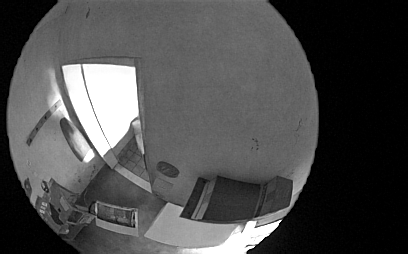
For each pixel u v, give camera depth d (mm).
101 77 1121
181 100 304
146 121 435
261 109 192
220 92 235
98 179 1780
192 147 398
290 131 136
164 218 822
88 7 169
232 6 80
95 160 1767
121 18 207
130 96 1804
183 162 492
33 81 337
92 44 316
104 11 192
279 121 164
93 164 1729
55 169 845
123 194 1654
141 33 227
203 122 311
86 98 1066
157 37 220
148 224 1241
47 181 590
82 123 1113
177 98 306
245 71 172
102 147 1590
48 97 665
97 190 1593
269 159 236
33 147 442
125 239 858
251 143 258
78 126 1260
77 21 239
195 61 221
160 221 790
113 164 2012
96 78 1058
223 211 253
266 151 233
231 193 307
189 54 217
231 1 68
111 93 1383
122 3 163
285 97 122
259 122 212
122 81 1492
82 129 1345
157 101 347
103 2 156
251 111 213
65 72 670
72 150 1147
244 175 349
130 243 790
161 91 317
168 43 220
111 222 1026
